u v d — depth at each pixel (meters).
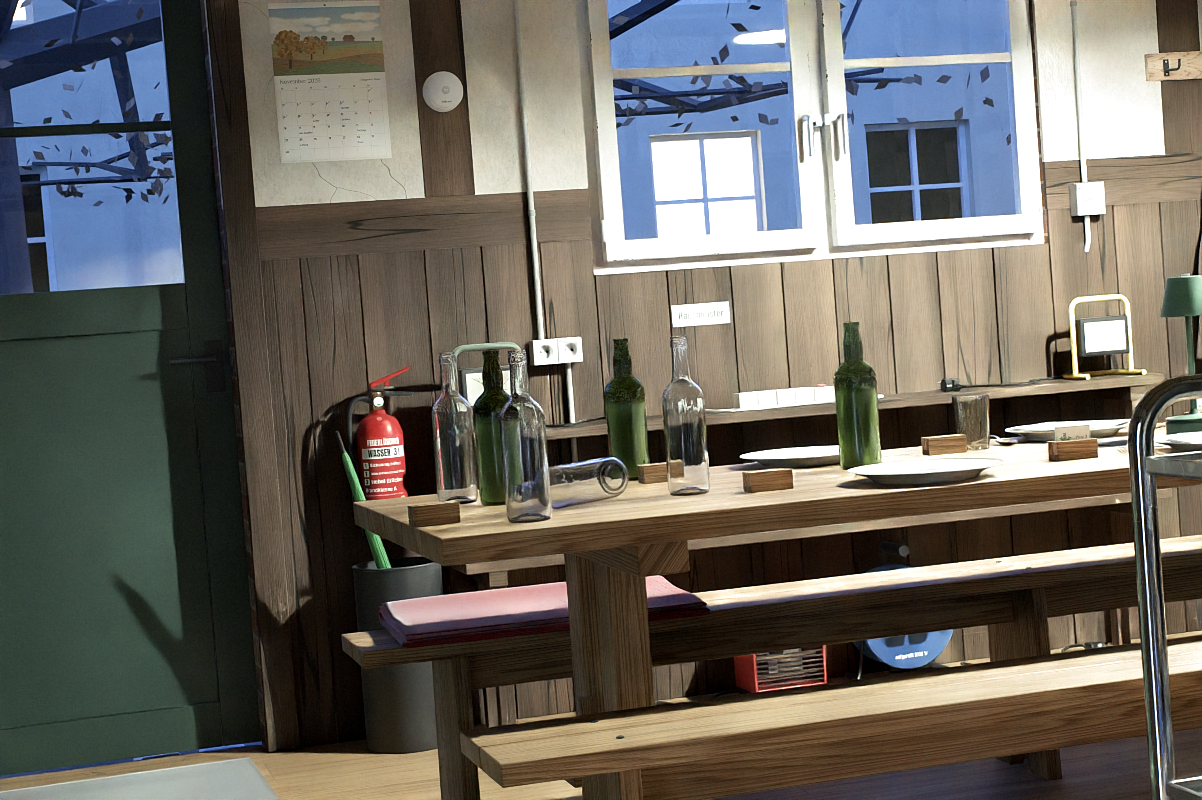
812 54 5.854
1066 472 3.516
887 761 3.230
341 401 5.466
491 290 5.573
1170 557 4.553
